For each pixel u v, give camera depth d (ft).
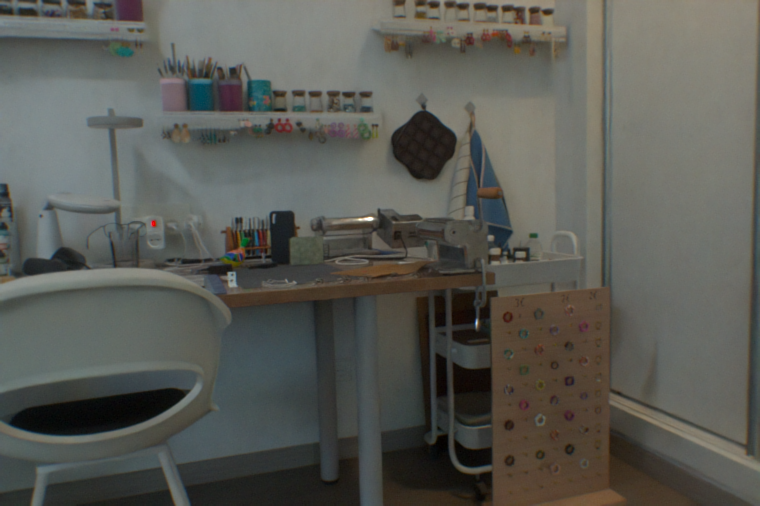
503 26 7.589
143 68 6.670
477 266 5.333
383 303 7.743
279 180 7.218
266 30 7.037
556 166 8.318
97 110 6.563
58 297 3.819
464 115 7.881
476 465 7.420
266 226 6.955
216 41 6.879
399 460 7.621
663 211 6.911
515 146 8.142
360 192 7.535
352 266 6.070
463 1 7.753
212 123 6.620
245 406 7.306
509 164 8.136
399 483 7.033
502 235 7.837
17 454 4.087
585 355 6.417
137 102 6.678
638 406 7.415
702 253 6.458
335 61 7.311
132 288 3.969
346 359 7.618
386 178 7.624
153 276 3.866
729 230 6.141
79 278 3.703
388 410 7.880
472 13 7.803
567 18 7.918
